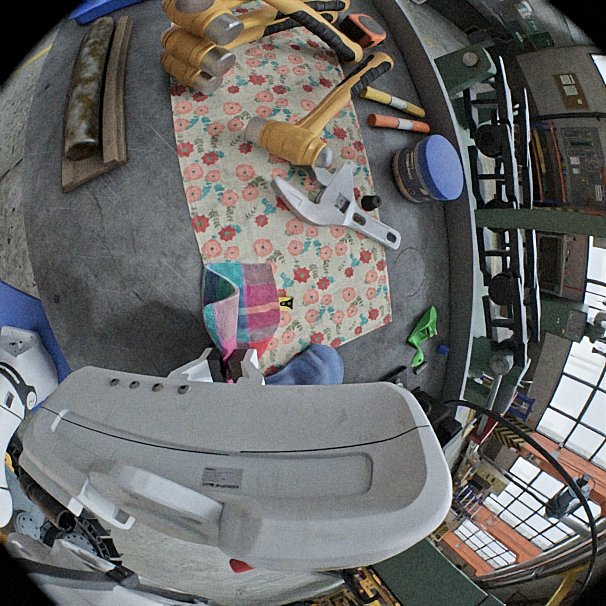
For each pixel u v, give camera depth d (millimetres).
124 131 136
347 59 193
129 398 75
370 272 327
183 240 211
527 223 278
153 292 210
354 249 305
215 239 226
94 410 63
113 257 178
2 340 151
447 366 506
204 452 62
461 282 401
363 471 60
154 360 226
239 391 90
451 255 401
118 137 131
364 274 323
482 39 1035
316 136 187
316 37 176
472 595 106
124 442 57
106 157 127
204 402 82
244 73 170
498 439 4594
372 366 382
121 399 73
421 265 375
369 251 317
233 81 169
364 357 368
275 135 179
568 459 2533
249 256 247
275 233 253
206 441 65
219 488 51
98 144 113
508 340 503
